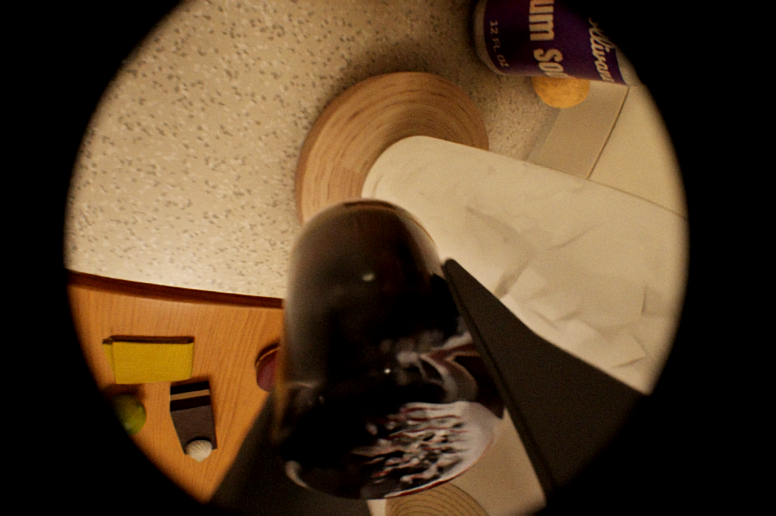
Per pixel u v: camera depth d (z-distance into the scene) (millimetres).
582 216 78
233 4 113
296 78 143
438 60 177
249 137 146
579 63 127
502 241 91
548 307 76
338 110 143
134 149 121
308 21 132
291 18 128
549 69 148
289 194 171
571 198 84
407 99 159
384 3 144
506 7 141
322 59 145
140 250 142
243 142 145
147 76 109
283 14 125
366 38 150
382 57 159
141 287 279
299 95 148
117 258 137
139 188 129
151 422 342
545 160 258
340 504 50
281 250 186
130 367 285
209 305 314
